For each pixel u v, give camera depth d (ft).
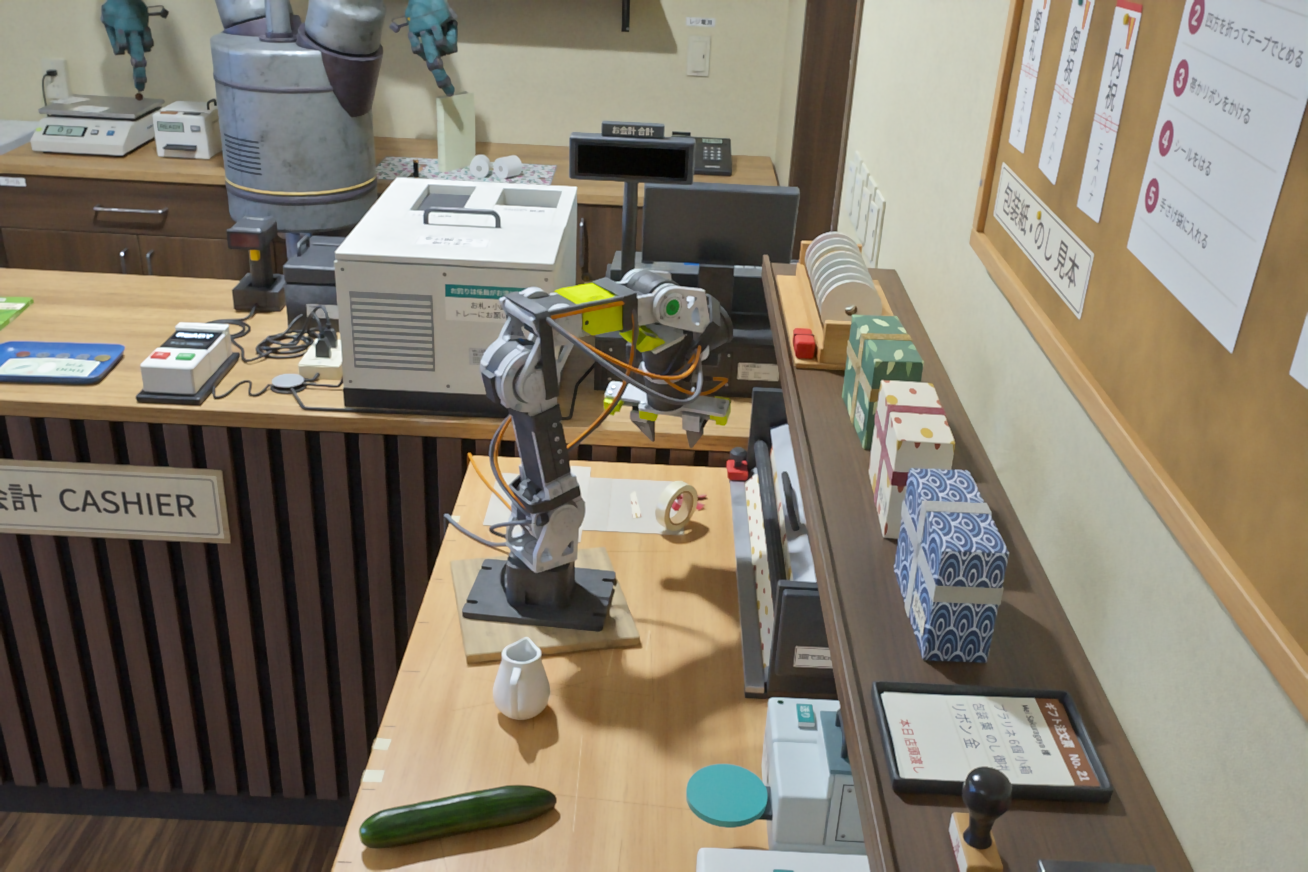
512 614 5.010
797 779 3.821
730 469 6.174
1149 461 2.670
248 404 6.476
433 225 6.617
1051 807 2.621
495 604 5.069
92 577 6.888
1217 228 2.437
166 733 7.444
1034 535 3.612
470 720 4.522
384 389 6.461
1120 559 2.951
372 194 9.600
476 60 12.435
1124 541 2.932
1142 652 2.796
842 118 10.671
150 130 12.006
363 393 6.471
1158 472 2.624
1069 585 3.295
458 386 6.447
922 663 3.060
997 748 2.750
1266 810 2.220
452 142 11.545
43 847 7.509
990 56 4.385
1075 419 3.312
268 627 7.017
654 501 6.058
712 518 5.943
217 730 7.360
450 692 4.662
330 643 7.123
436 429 6.427
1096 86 3.172
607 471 6.330
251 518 6.757
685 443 6.434
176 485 6.596
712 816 3.815
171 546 6.848
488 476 6.223
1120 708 2.908
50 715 7.332
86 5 12.281
